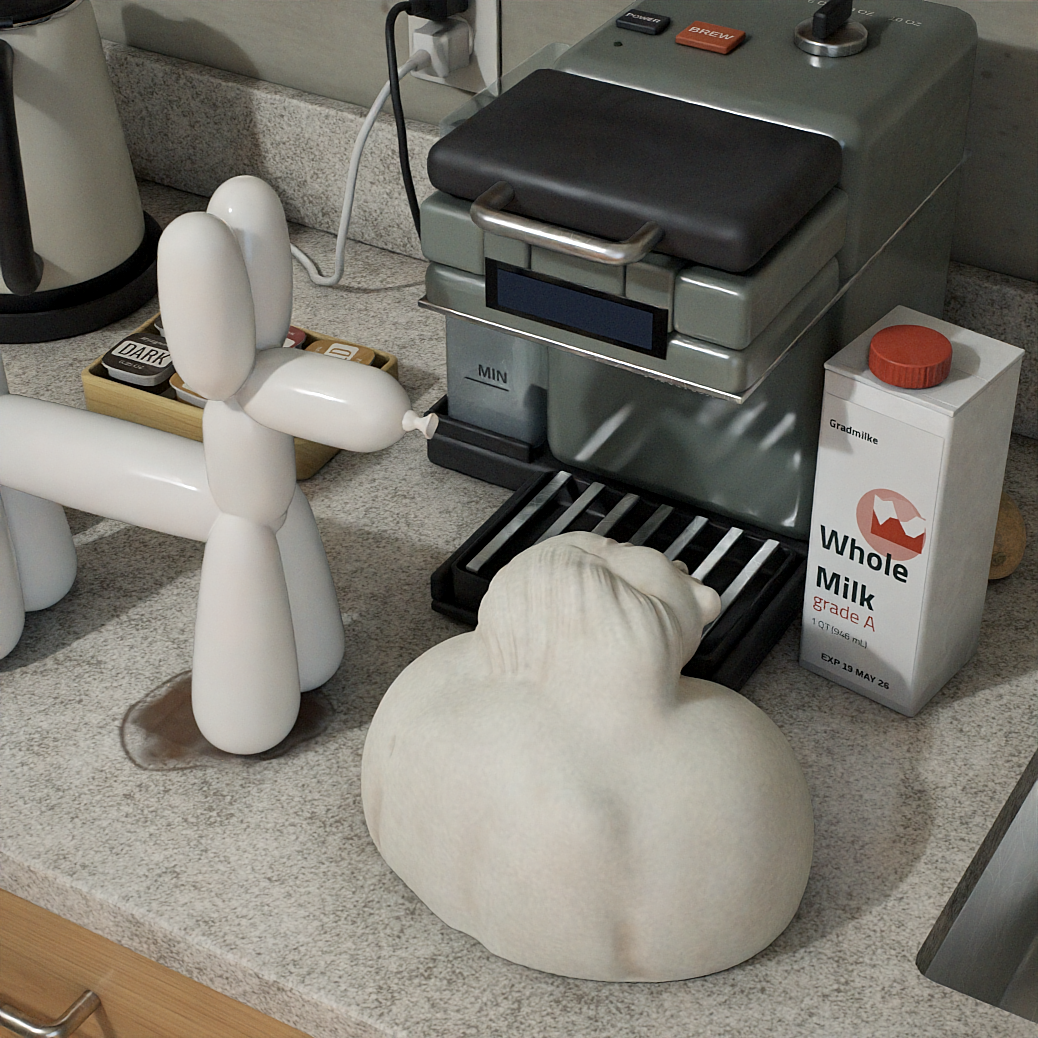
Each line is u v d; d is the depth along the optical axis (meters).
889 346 1.050
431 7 1.395
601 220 1.011
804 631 1.161
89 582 1.239
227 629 1.068
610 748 0.970
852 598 1.128
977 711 1.148
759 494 1.203
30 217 1.415
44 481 1.091
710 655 1.129
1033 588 1.233
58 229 1.426
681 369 1.029
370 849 1.066
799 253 1.030
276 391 1.002
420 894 1.033
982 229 1.318
